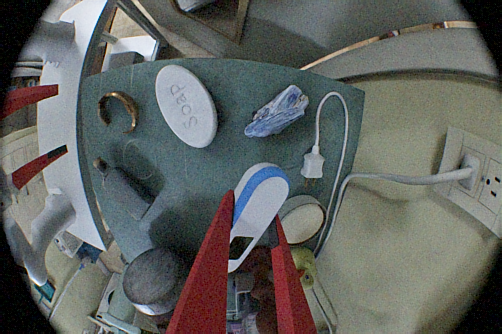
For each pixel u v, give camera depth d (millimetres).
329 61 273
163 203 191
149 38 551
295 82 171
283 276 84
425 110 103
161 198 188
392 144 163
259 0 216
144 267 158
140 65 128
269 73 163
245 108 172
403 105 137
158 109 152
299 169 211
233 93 164
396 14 78
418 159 121
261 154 194
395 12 76
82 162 295
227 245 76
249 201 101
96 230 356
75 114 229
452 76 50
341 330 167
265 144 191
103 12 144
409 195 132
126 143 155
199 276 53
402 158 146
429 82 87
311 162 190
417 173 122
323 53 286
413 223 118
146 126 155
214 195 201
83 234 347
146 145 162
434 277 59
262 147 191
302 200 210
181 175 183
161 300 114
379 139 187
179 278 150
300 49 327
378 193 186
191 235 217
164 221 201
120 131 148
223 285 56
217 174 192
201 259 60
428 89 92
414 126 124
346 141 212
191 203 199
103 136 143
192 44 737
